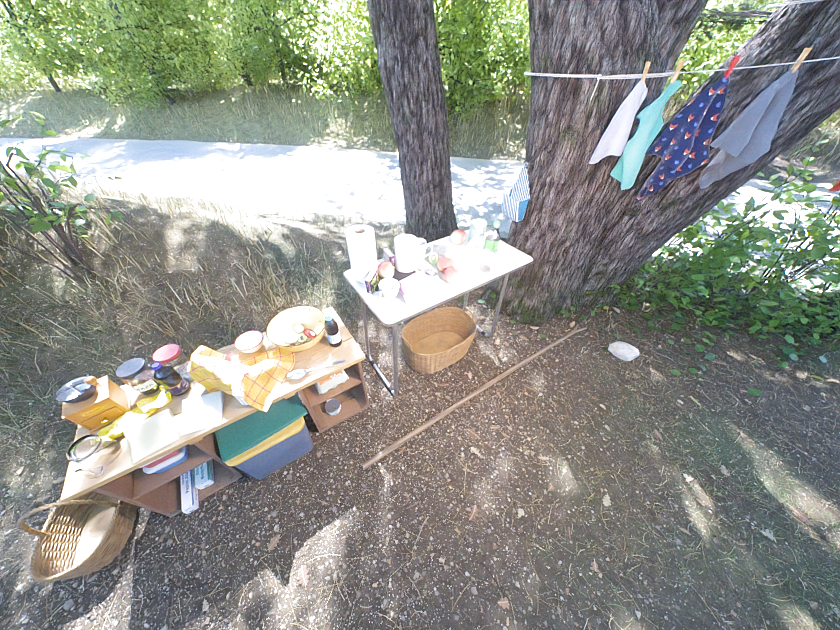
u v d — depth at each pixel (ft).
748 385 5.458
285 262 6.923
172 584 3.505
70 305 5.129
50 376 4.868
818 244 5.398
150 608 3.360
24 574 3.596
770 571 3.537
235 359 3.866
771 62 3.899
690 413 5.051
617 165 4.506
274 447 3.942
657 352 6.069
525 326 6.687
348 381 4.555
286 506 4.066
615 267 6.205
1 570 3.629
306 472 4.407
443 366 5.668
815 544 3.725
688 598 3.364
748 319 6.423
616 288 6.738
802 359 5.898
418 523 3.918
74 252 4.997
